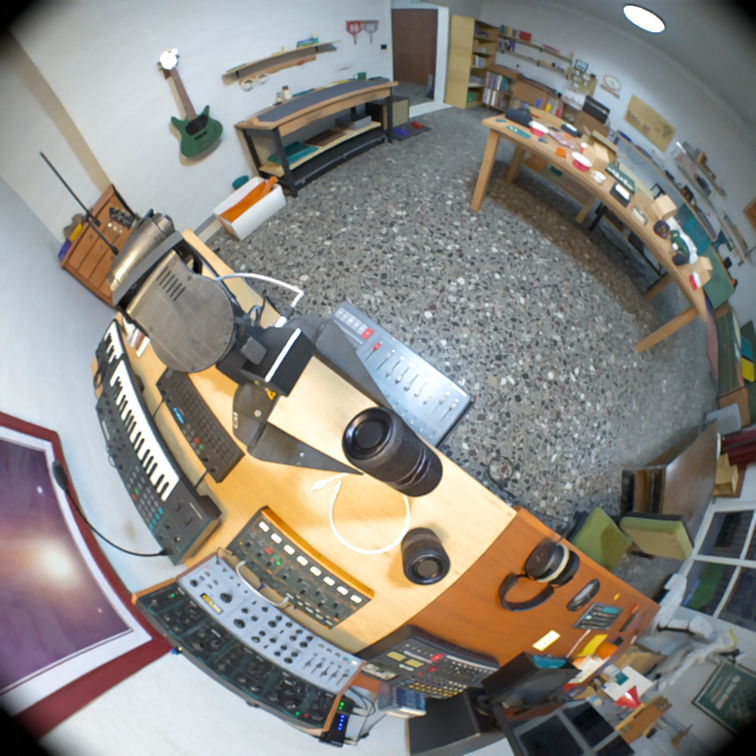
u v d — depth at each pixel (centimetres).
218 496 55.4
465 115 230.6
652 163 108.9
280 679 20.2
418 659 35.9
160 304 12.2
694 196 84.5
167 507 45.0
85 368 66.5
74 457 35.7
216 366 21.9
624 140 115.7
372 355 88.9
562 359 140.4
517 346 143.1
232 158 145.8
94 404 62.9
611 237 170.6
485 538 52.1
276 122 107.4
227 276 23.8
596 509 80.4
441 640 41.6
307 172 172.2
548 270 157.2
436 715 19.9
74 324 67.1
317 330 27.4
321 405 61.3
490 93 208.8
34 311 28.5
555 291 152.7
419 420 83.1
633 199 82.8
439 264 157.8
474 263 158.0
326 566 47.8
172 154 97.6
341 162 188.3
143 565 35.6
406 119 207.3
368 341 90.1
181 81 41.1
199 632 20.5
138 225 15.8
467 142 203.8
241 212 170.7
